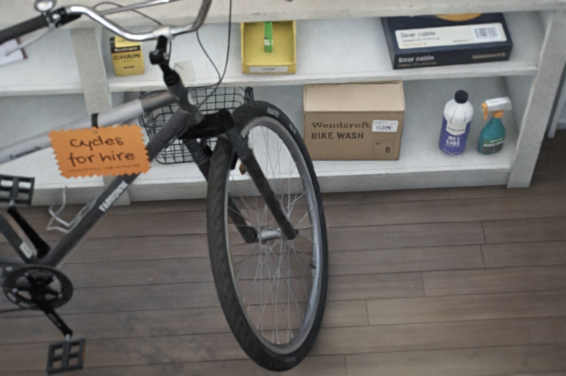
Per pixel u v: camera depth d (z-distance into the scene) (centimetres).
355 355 294.1
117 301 305.1
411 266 313.0
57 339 297.2
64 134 241.6
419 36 289.1
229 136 247.0
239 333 251.7
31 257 271.2
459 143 321.6
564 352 294.9
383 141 318.3
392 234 320.4
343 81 289.3
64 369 273.0
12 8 263.8
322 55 293.4
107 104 290.4
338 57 292.9
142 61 284.5
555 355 294.3
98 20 235.3
